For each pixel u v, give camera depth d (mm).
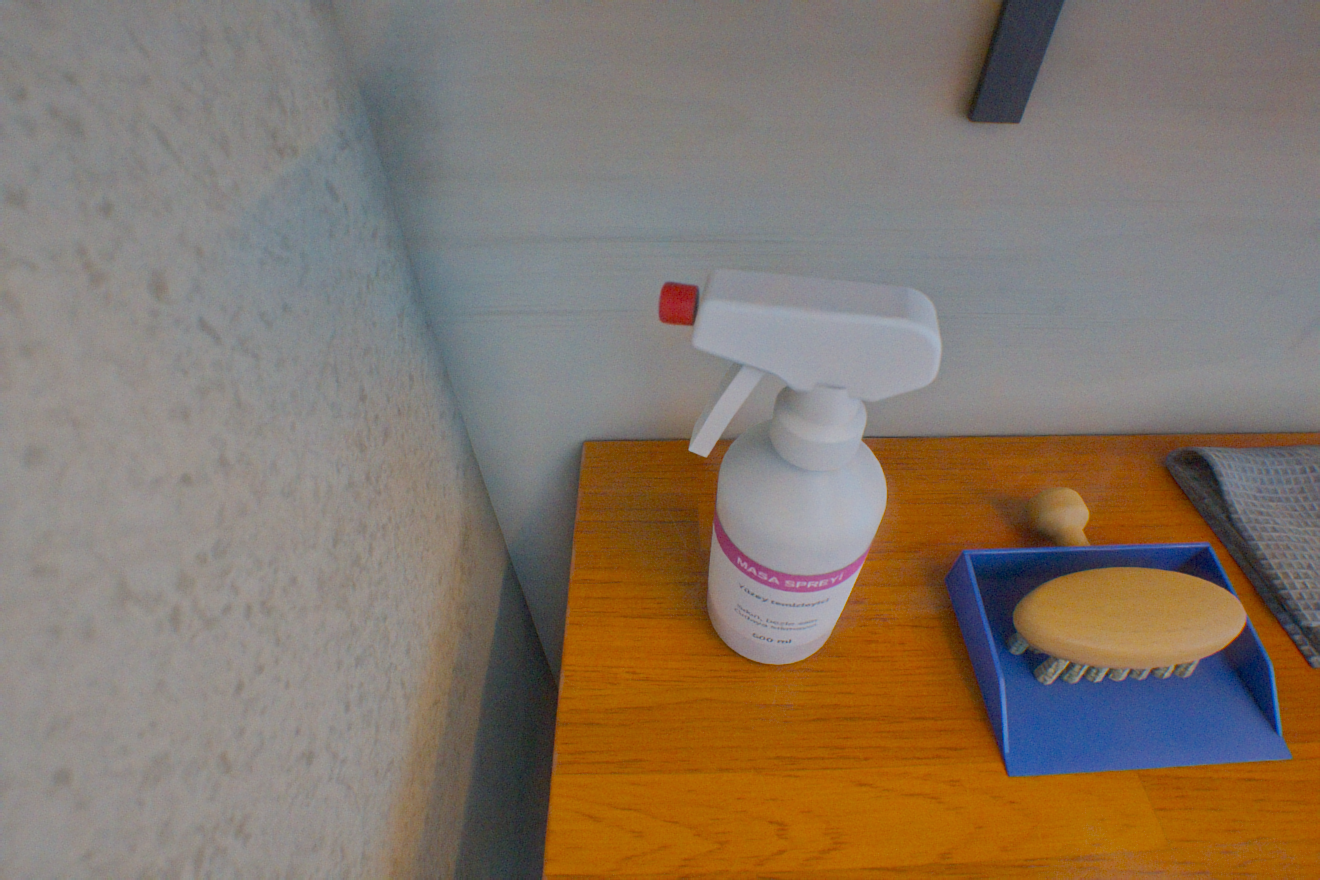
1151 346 387
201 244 176
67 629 132
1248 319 371
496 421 430
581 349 385
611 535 387
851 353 203
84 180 136
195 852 167
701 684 323
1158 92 274
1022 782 288
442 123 284
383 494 300
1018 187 309
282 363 217
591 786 289
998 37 252
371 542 286
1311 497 389
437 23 253
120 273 147
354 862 257
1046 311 367
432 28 254
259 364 204
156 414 159
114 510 145
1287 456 402
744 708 314
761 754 299
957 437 443
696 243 333
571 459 460
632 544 382
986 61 262
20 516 122
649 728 308
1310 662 323
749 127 288
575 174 304
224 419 186
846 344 201
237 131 190
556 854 269
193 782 168
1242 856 263
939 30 257
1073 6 250
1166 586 305
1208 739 296
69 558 133
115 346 146
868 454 264
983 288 355
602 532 388
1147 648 287
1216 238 330
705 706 315
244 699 192
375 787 280
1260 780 285
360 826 264
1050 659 311
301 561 227
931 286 354
